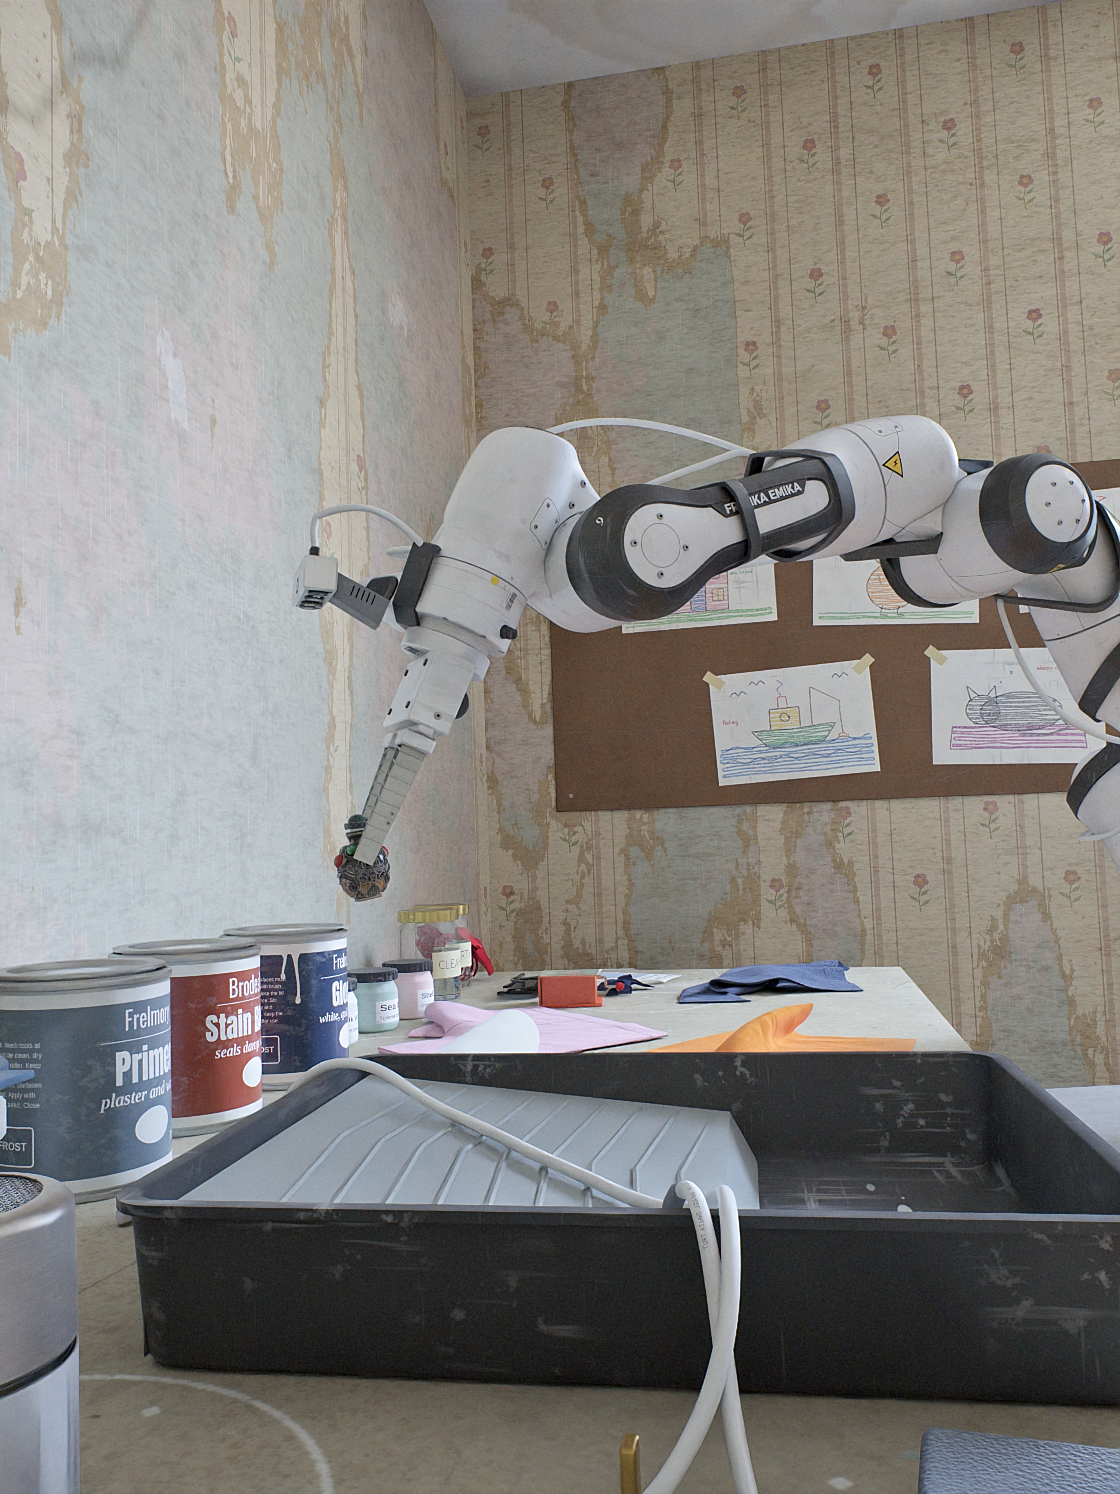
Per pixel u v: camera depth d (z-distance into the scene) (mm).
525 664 2389
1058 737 2173
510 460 910
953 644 2221
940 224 2281
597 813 2341
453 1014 1180
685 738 2309
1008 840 2186
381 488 1827
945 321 2267
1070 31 2255
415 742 873
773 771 2271
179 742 1175
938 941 2199
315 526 913
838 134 2331
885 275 2295
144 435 1137
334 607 1607
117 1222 607
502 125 2472
